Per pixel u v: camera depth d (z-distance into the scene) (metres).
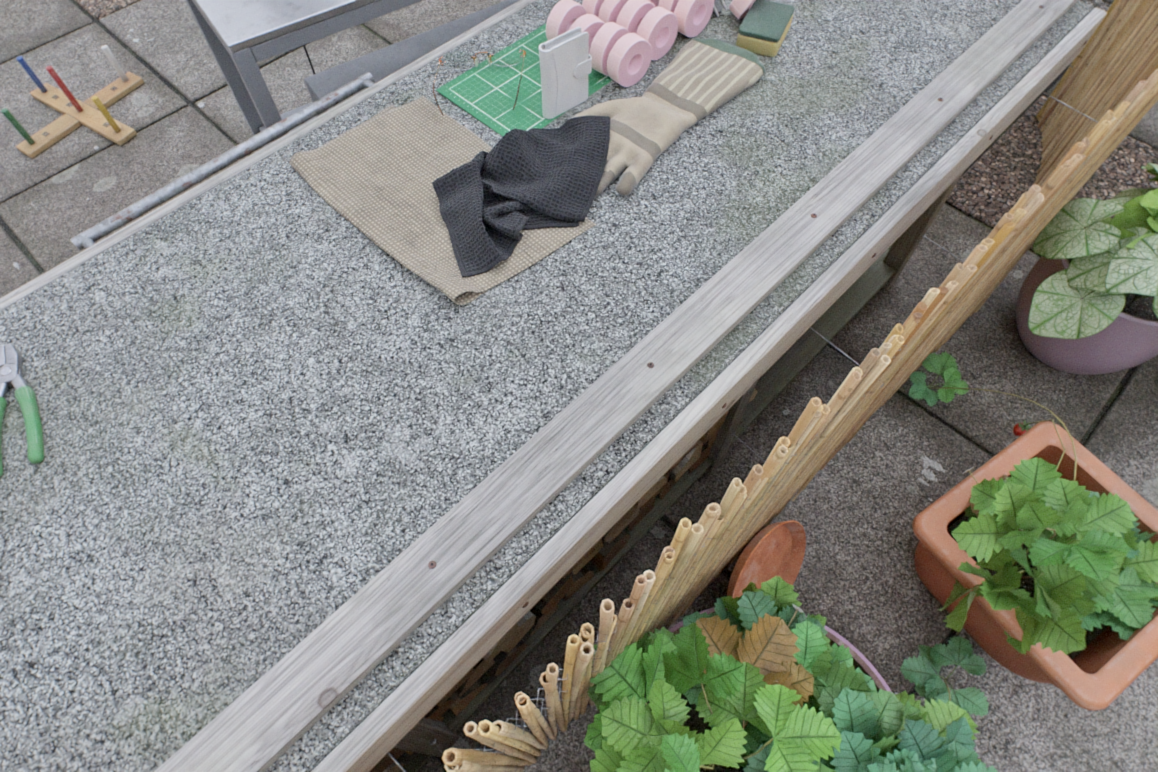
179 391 0.778
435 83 1.060
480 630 0.627
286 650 0.629
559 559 0.662
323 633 0.619
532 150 0.938
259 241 0.896
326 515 0.697
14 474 0.729
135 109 2.078
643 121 0.963
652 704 0.711
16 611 0.653
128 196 1.897
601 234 0.888
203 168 1.005
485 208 0.873
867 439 1.515
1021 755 1.204
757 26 1.061
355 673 0.601
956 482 1.463
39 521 0.700
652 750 0.699
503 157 0.910
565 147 0.936
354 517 0.695
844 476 1.471
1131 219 1.210
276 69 2.171
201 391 0.778
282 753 0.582
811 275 0.844
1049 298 1.255
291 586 0.660
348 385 0.777
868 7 1.135
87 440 0.748
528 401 0.761
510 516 0.673
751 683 0.800
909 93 1.019
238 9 1.254
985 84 0.998
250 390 0.777
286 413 0.760
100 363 0.801
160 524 0.696
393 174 0.952
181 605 0.653
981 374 1.596
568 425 0.724
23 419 0.764
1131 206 1.210
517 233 0.857
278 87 2.127
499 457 0.726
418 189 0.935
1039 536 1.076
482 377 0.779
